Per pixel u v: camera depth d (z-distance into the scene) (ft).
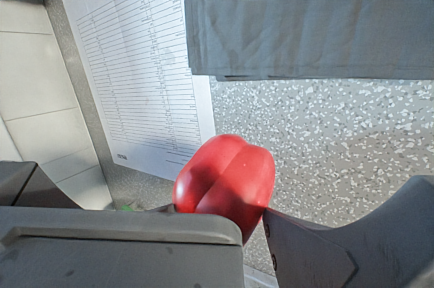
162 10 0.776
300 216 0.749
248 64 0.645
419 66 0.431
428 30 0.409
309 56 0.543
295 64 0.569
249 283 0.977
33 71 1.264
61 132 1.421
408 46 0.433
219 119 0.805
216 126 0.826
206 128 0.859
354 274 0.170
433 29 0.404
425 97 0.456
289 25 0.544
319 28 0.510
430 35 0.409
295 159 0.683
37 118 1.304
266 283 0.915
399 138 0.507
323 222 0.705
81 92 1.394
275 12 0.552
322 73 0.540
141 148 1.206
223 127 0.807
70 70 1.373
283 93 0.629
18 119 1.229
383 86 0.490
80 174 1.552
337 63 0.514
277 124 0.676
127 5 0.870
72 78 1.397
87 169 1.590
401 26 0.429
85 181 1.587
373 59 0.472
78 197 1.557
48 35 1.307
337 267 0.188
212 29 0.673
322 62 0.531
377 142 0.536
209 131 0.855
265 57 0.608
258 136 0.732
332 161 0.617
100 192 1.695
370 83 0.502
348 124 0.559
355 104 0.534
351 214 0.641
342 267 0.181
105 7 0.953
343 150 0.589
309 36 0.527
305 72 0.562
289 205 0.759
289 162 0.699
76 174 1.528
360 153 0.567
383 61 0.464
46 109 1.338
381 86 0.492
